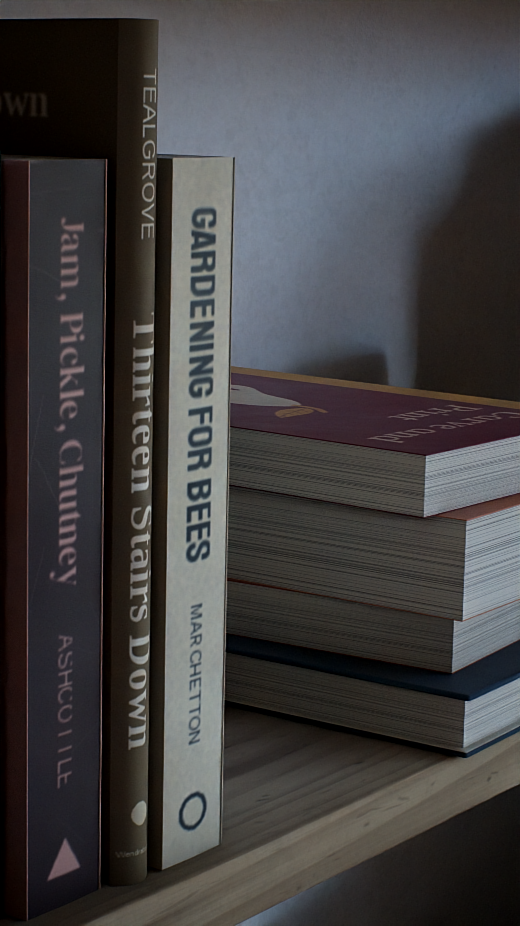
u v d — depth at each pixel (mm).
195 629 579
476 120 1130
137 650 558
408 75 1071
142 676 560
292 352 1017
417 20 1071
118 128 532
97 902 556
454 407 791
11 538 528
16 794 538
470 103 1123
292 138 996
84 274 530
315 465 714
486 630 726
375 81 1047
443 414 773
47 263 518
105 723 560
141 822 568
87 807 557
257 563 741
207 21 934
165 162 548
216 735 593
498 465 722
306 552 728
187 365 562
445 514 696
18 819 539
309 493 717
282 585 736
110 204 537
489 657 727
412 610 705
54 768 544
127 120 532
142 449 549
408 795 665
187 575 573
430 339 1119
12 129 554
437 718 692
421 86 1082
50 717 540
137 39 529
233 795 643
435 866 1192
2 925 539
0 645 535
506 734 706
